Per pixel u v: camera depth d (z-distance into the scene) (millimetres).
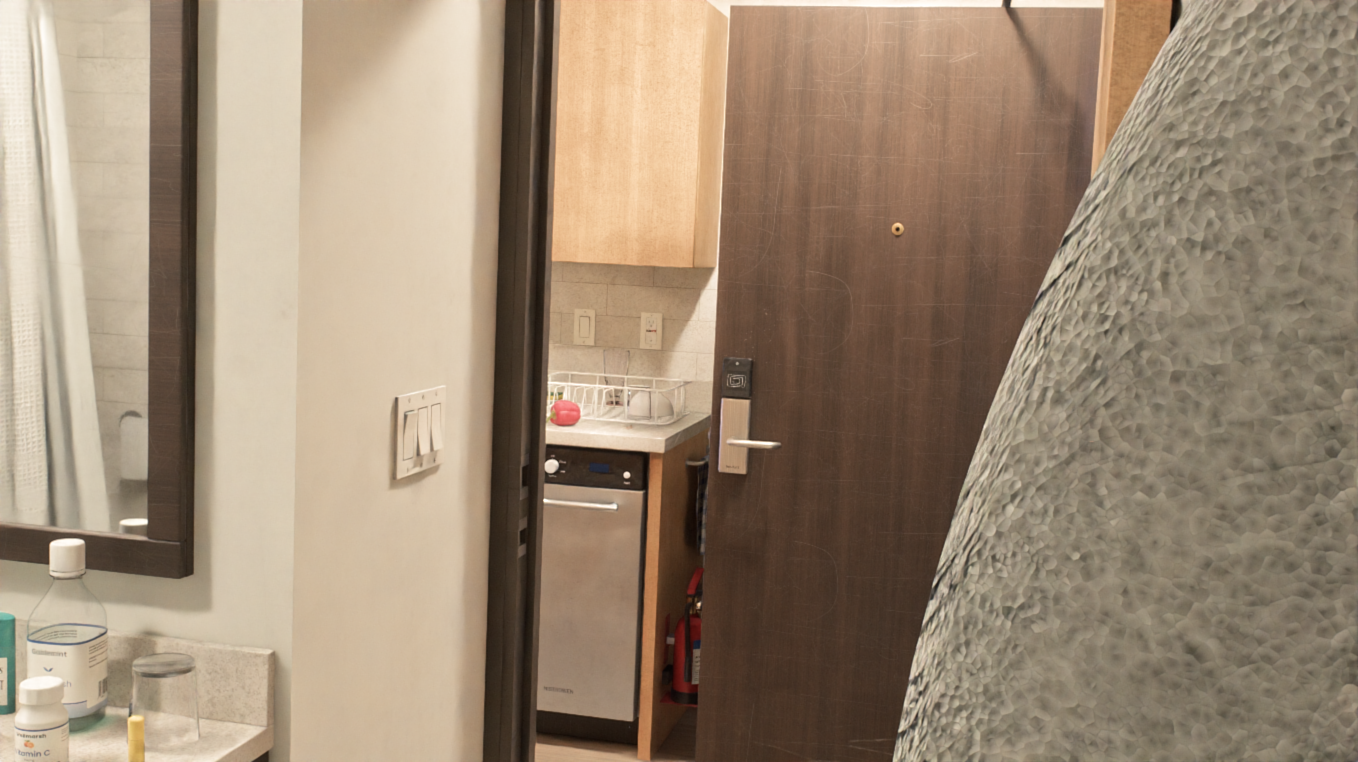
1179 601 234
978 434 3378
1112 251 236
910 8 3326
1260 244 226
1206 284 230
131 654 1693
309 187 1631
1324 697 230
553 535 3908
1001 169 3311
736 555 3544
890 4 4163
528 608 2326
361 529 1823
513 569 2276
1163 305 232
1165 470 234
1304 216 223
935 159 3344
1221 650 233
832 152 3399
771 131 3428
